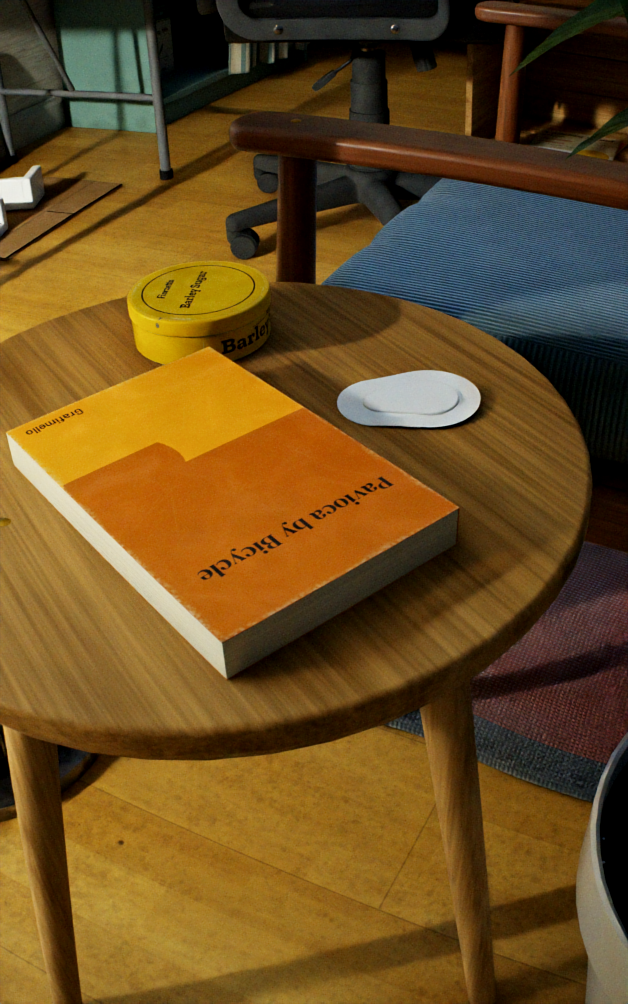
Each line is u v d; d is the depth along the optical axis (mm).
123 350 632
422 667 415
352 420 558
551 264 919
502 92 1217
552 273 902
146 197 2218
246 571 432
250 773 984
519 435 543
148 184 2287
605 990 568
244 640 408
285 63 3133
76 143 2590
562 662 1074
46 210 2173
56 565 473
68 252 1994
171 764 995
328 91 2880
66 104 2685
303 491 474
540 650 1090
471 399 567
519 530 481
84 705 404
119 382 601
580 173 647
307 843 917
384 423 553
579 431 545
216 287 624
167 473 489
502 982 793
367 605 445
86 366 619
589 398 812
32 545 485
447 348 619
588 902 584
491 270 907
